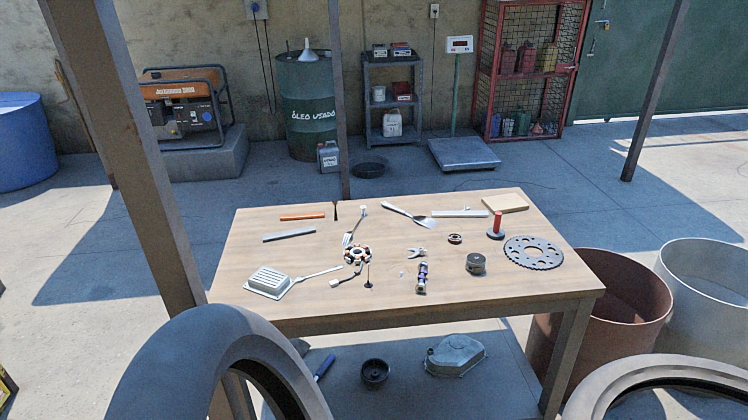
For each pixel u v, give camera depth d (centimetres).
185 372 37.8
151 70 387.7
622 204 306.5
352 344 178.1
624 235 273.5
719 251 183.8
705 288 193.6
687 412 168.9
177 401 35.2
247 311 56.6
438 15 388.4
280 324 110.5
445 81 420.9
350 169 352.9
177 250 50.8
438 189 334.4
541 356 174.2
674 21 274.3
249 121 421.6
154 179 45.9
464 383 160.4
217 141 366.5
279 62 349.8
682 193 317.3
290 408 72.9
